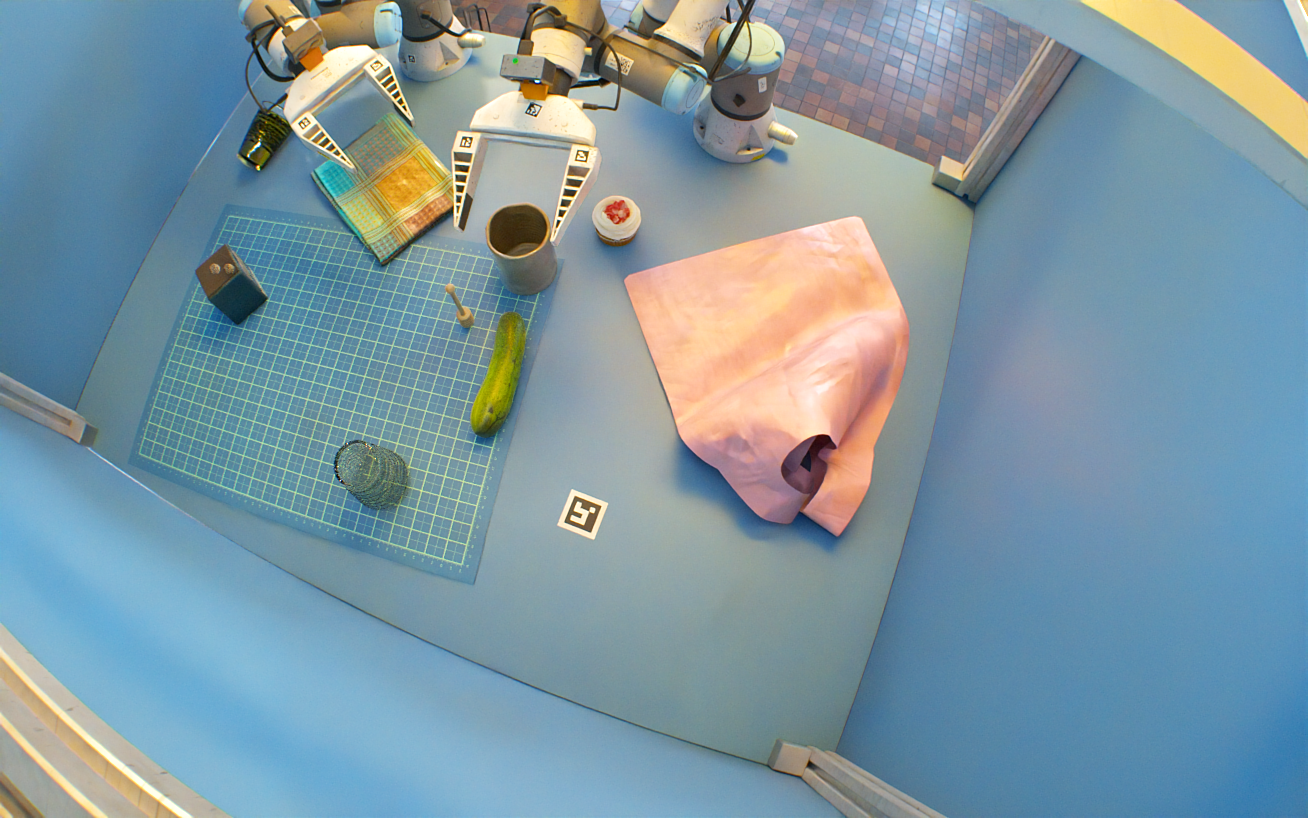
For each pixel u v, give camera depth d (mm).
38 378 805
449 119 1068
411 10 946
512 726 564
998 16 2409
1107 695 362
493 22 2269
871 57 2279
